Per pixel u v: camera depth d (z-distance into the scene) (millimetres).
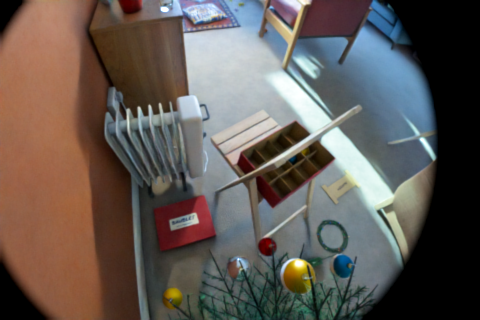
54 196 475
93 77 879
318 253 1064
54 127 528
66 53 648
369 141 1462
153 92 1234
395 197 975
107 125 788
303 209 1081
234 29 2324
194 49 2098
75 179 594
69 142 597
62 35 628
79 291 473
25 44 428
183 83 1225
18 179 364
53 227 444
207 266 1046
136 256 991
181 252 1085
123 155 927
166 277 1018
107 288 627
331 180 1298
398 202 956
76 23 751
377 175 1308
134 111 1331
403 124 1555
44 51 514
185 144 911
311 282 280
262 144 853
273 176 800
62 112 581
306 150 834
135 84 1156
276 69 1913
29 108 432
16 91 391
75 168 606
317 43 2187
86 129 732
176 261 1060
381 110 1638
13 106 378
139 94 1223
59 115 562
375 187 1261
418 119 1591
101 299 568
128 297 774
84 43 818
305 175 834
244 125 984
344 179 1293
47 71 523
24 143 400
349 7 1409
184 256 1074
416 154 1391
